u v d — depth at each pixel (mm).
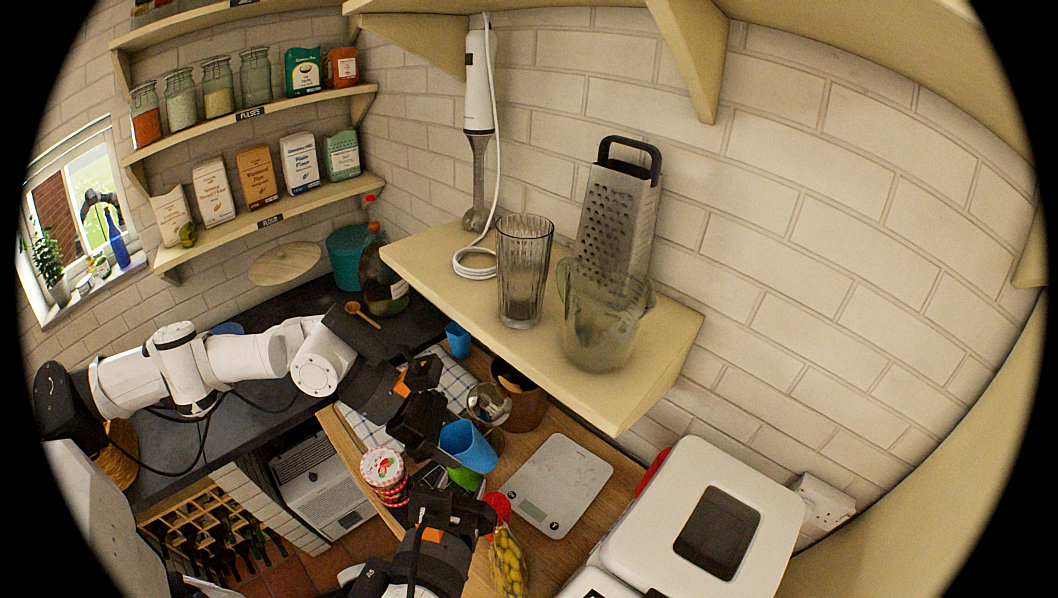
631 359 441
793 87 313
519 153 670
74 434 145
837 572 304
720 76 362
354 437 742
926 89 181
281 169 991
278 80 840
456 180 841
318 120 1018
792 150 347
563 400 404
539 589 500
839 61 255
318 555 1066
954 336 228
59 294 382
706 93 343
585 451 754
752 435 526
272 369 391
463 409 823
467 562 327
